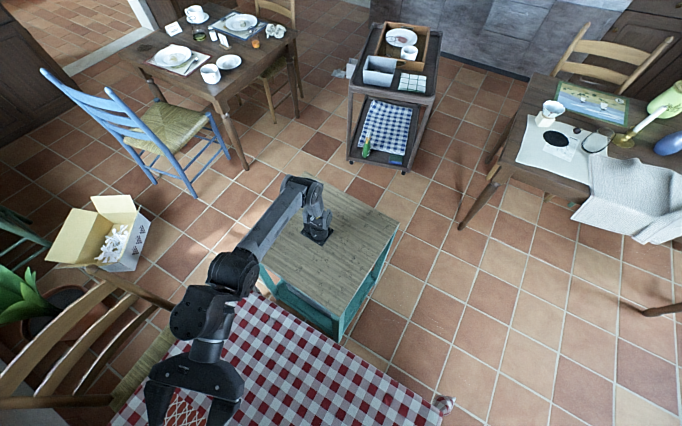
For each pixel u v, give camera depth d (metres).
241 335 0.951
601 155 1.368
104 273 0.903
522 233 1.984
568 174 1.313
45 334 0.847
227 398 0.452
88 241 1.787
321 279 1.013
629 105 1.562
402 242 1.946
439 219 2.040
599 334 1.649
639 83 2.445
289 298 1.601
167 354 0.917
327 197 1.194
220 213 2.058
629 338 1.642
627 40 2.293
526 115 1.522
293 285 1.007
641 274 1.837
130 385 1.124
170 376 0.467
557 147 1.400
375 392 0.868
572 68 1.795
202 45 1.862
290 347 0.933
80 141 2.422
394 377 1.530
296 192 0.677
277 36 1.903
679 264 1.875
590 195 1.255
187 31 1.951
